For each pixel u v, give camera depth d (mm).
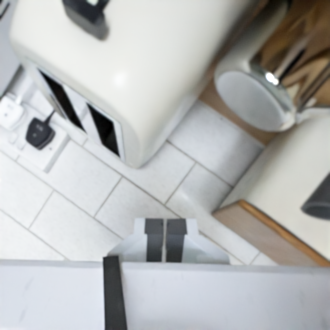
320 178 382
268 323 101
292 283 112
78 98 295
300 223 393
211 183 610
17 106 589
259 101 282
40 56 256
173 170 617
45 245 680
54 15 238
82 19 215
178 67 248
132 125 271
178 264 125
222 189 608
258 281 114
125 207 642
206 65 282
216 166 604
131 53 237
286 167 389
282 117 278
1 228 690
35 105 641
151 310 109
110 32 235
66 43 242
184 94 288
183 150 609
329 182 151
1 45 509
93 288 119
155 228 158
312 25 241
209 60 279
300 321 100
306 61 248
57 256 679
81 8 209
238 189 487
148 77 244
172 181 621
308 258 403
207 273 119
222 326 102
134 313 109
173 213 629
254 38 258
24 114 603
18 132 620
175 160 614
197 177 612
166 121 304
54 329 107
